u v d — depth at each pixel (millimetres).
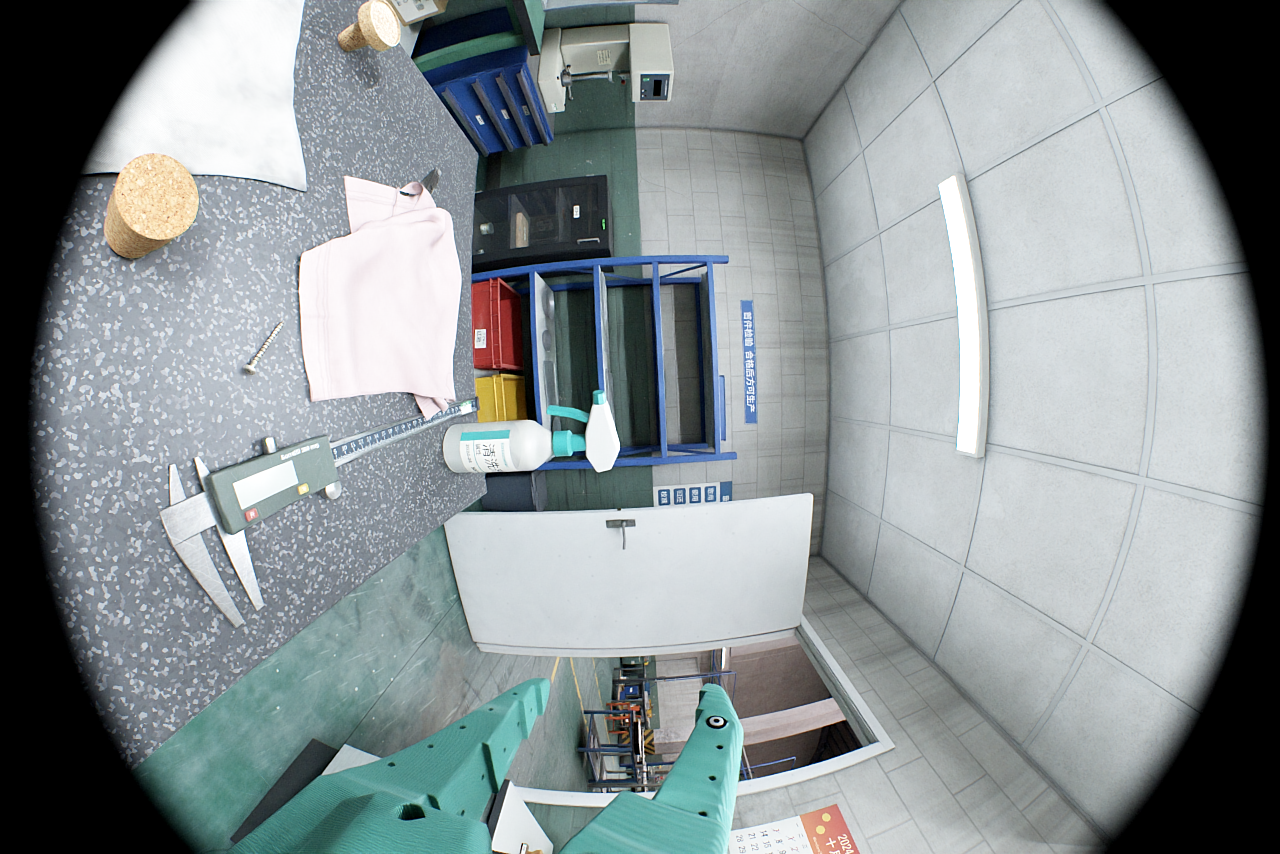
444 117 314
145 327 55
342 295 197
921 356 1309
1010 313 788
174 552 68
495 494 1950
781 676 10436
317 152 148
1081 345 525
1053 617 566
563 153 1921
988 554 913
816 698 10771
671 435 2215
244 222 106
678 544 1542
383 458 275
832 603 1766
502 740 55
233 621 94
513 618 1557
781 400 2211
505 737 57
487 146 1374
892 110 1045
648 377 2160
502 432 395
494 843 349
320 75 116
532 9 606
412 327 302
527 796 736
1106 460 458
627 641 1589
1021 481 789
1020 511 784
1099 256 398
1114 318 396
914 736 775
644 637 1589
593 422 401
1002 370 862
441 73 863
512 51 869
